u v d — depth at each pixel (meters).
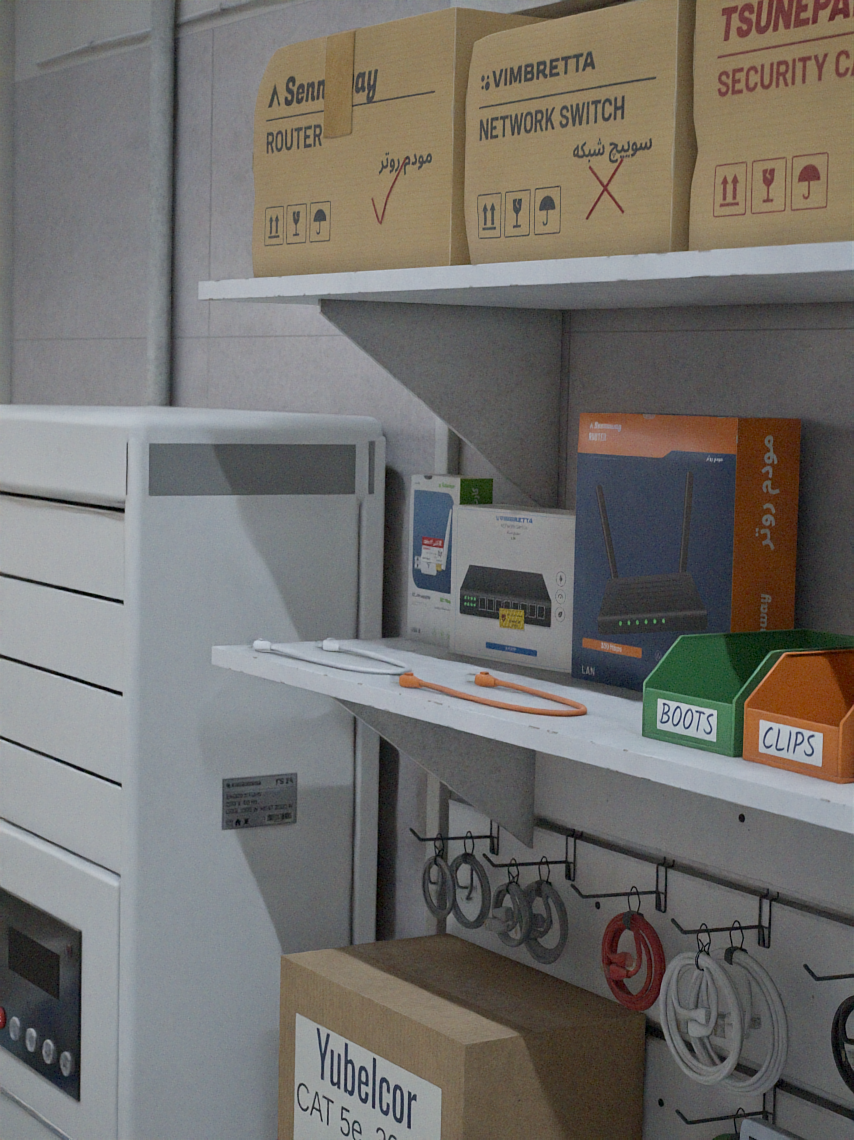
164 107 2.874
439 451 2.339
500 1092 1.962
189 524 2.282
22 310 3.360
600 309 2.119
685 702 1.621
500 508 2.101
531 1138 1.985
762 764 1.553
